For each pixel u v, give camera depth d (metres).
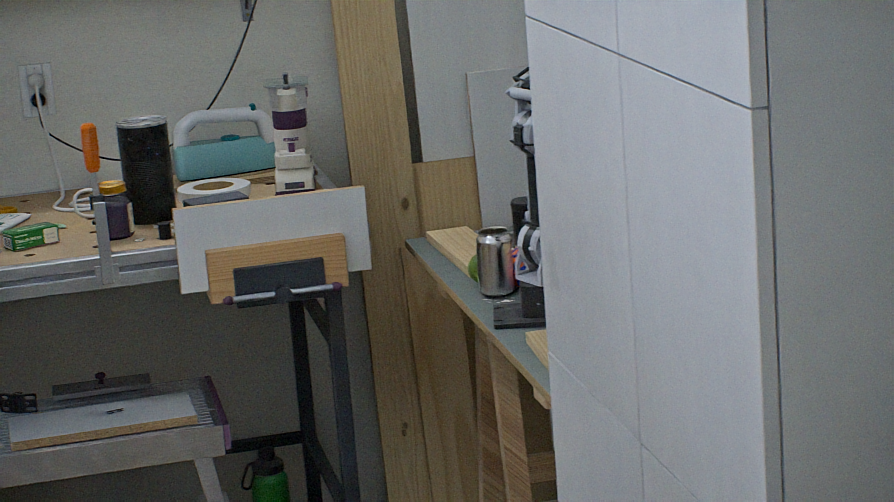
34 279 3.636
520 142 3.376
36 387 4.382
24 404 3.999
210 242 3.645
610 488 2.634
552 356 2.854
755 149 1.957
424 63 4.380
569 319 2.732
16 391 4.374
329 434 4.561
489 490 4.139
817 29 1.942
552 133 2.694
